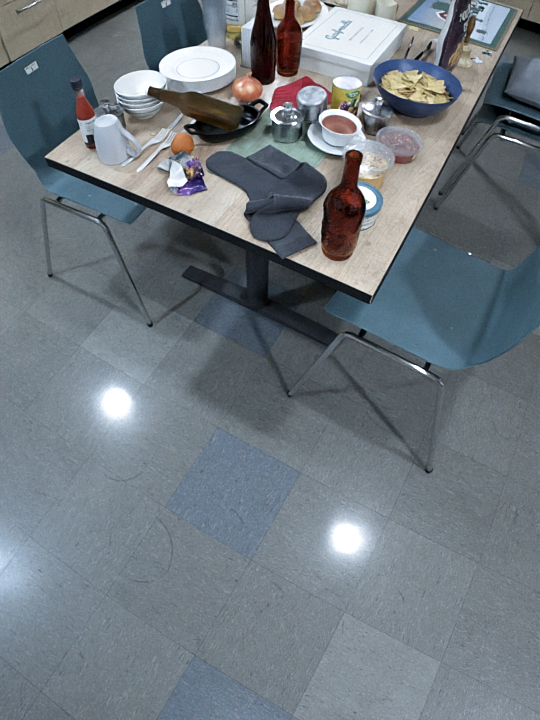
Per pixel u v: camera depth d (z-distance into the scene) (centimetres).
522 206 216.8
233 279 187.4
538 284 106.9
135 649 116.9
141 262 191.4
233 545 133.7
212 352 169.2
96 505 138.5
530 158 238.8
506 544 133.8
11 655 113.9
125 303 180.0
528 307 104.5
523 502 140.9
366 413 157.6
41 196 213.2
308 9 155.8
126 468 145.3
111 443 149.6
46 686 110.4
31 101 140.5
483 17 168.5
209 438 151.7
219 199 105.5
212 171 110.0
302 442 151.7
